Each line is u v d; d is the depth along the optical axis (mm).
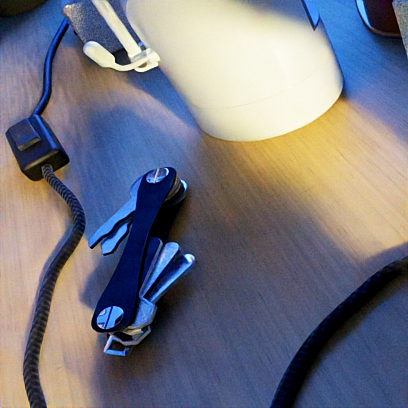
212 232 259
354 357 191
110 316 224
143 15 241
